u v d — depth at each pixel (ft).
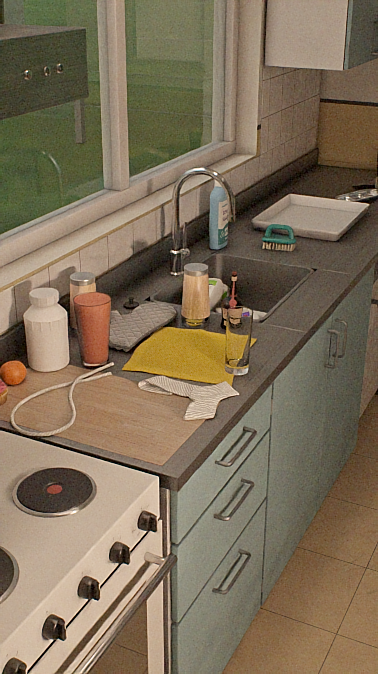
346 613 8.370
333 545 9.340
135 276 8.592
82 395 6.412
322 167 13.292
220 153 10.797
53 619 4.363
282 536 8.172
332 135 13.237
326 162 13.450
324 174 12.869
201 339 7.329
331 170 13.110
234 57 10.635
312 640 8.039
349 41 10.141
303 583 8.773
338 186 12.206
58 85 4.347
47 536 4.800
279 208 10.974
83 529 4.860
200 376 6.690
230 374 6.722
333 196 11.701
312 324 7.655
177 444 5.775
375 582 8.786
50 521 4.928
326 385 8.608
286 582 8.787
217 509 6.280
